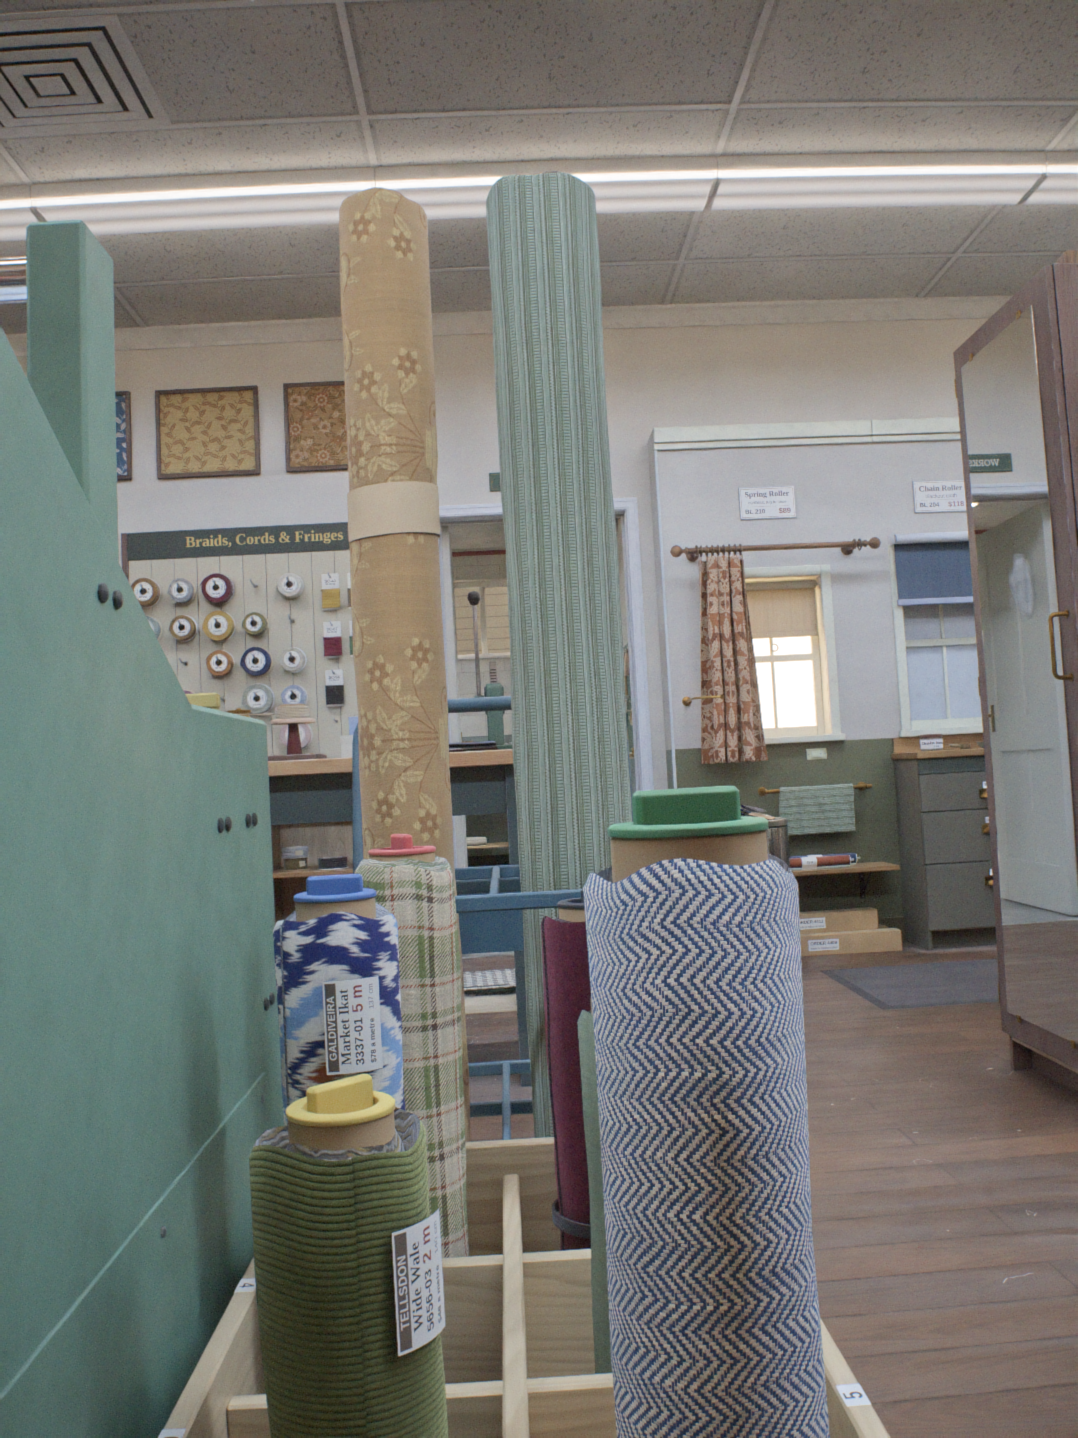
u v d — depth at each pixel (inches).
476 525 406.15
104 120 146.88
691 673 210.13
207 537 214.46
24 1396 21.41
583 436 54.95
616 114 153.86
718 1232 16.16
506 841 441.04
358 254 55.56
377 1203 24.66
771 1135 16.41
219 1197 36.53
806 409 222.27
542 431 54.75
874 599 211.99
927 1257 75.95
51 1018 24.32
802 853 208.98
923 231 192.96
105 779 28.55
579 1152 42.33
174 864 34.14
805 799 206.10
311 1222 24.37
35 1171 22.97
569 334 55.01
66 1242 24.28
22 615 23.94
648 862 17.19
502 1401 30.04
